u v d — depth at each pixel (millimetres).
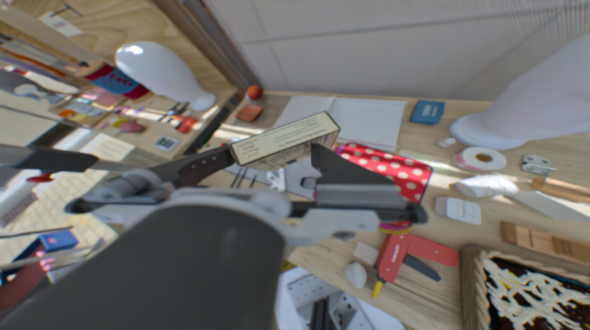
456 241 264
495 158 292
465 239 262
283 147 128
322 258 297
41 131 2083
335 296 429
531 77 214
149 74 432
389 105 440
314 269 291
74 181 1826
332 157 106
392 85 482
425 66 391
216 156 125
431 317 228
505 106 245
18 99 1879
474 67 360
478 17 274
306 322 424
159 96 806
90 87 1212
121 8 401
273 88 701
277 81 640
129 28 471
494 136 304
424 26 309
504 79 367
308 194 368
